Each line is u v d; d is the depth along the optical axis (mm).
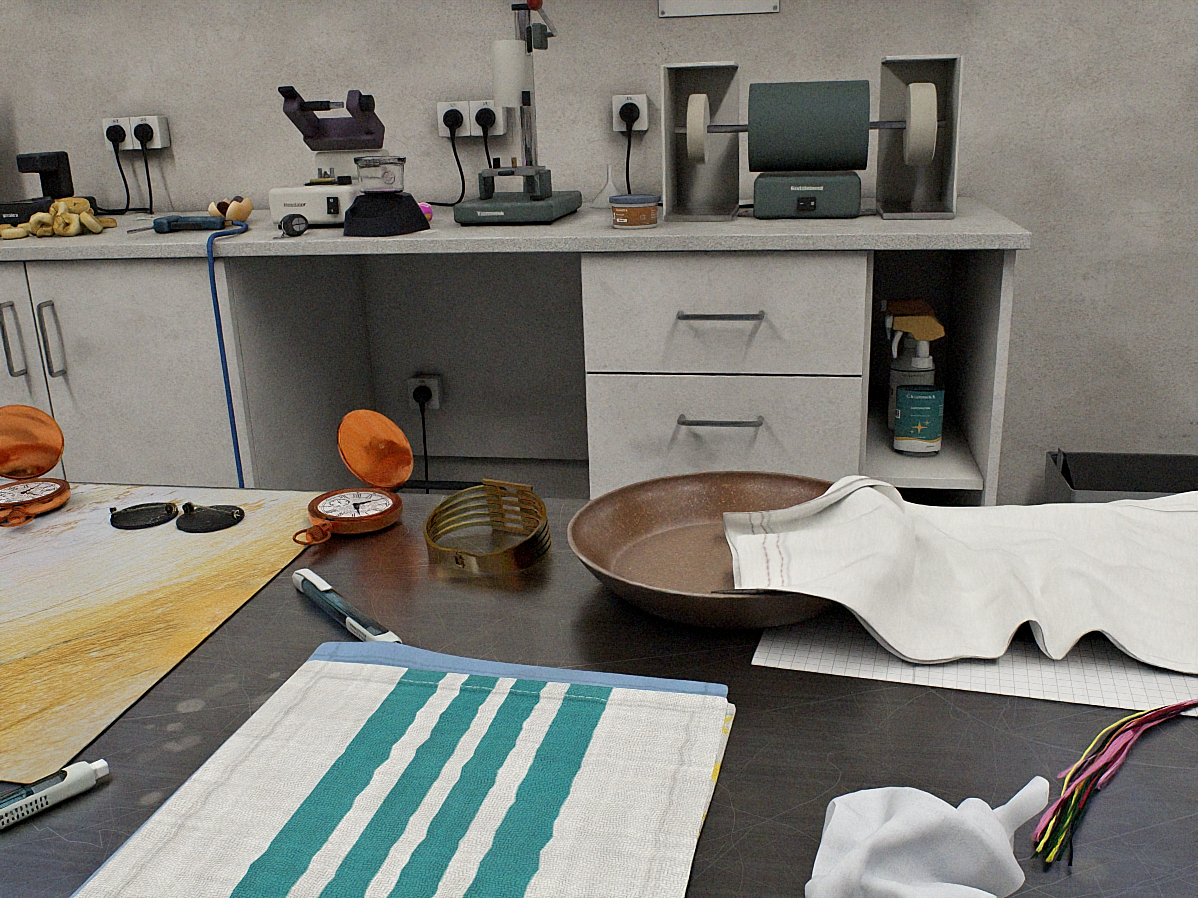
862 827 285
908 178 1930
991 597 434
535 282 2326
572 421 2410
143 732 374
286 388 2053
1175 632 411
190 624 452
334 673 402
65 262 1875
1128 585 442
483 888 288
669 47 2164
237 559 517
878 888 259
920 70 1870
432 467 2551
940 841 271
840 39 2101
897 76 1880
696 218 1829
